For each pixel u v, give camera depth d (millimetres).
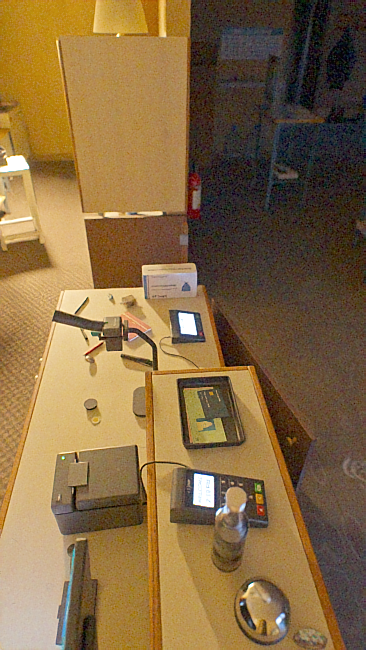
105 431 1218
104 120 2210
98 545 959
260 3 5038
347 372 2512
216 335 1584
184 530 703
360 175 5558
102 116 2197
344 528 1753
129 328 1119
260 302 3105
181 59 2070
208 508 690
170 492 759
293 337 2776
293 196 4896
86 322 1085
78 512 916
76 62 2038
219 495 713
